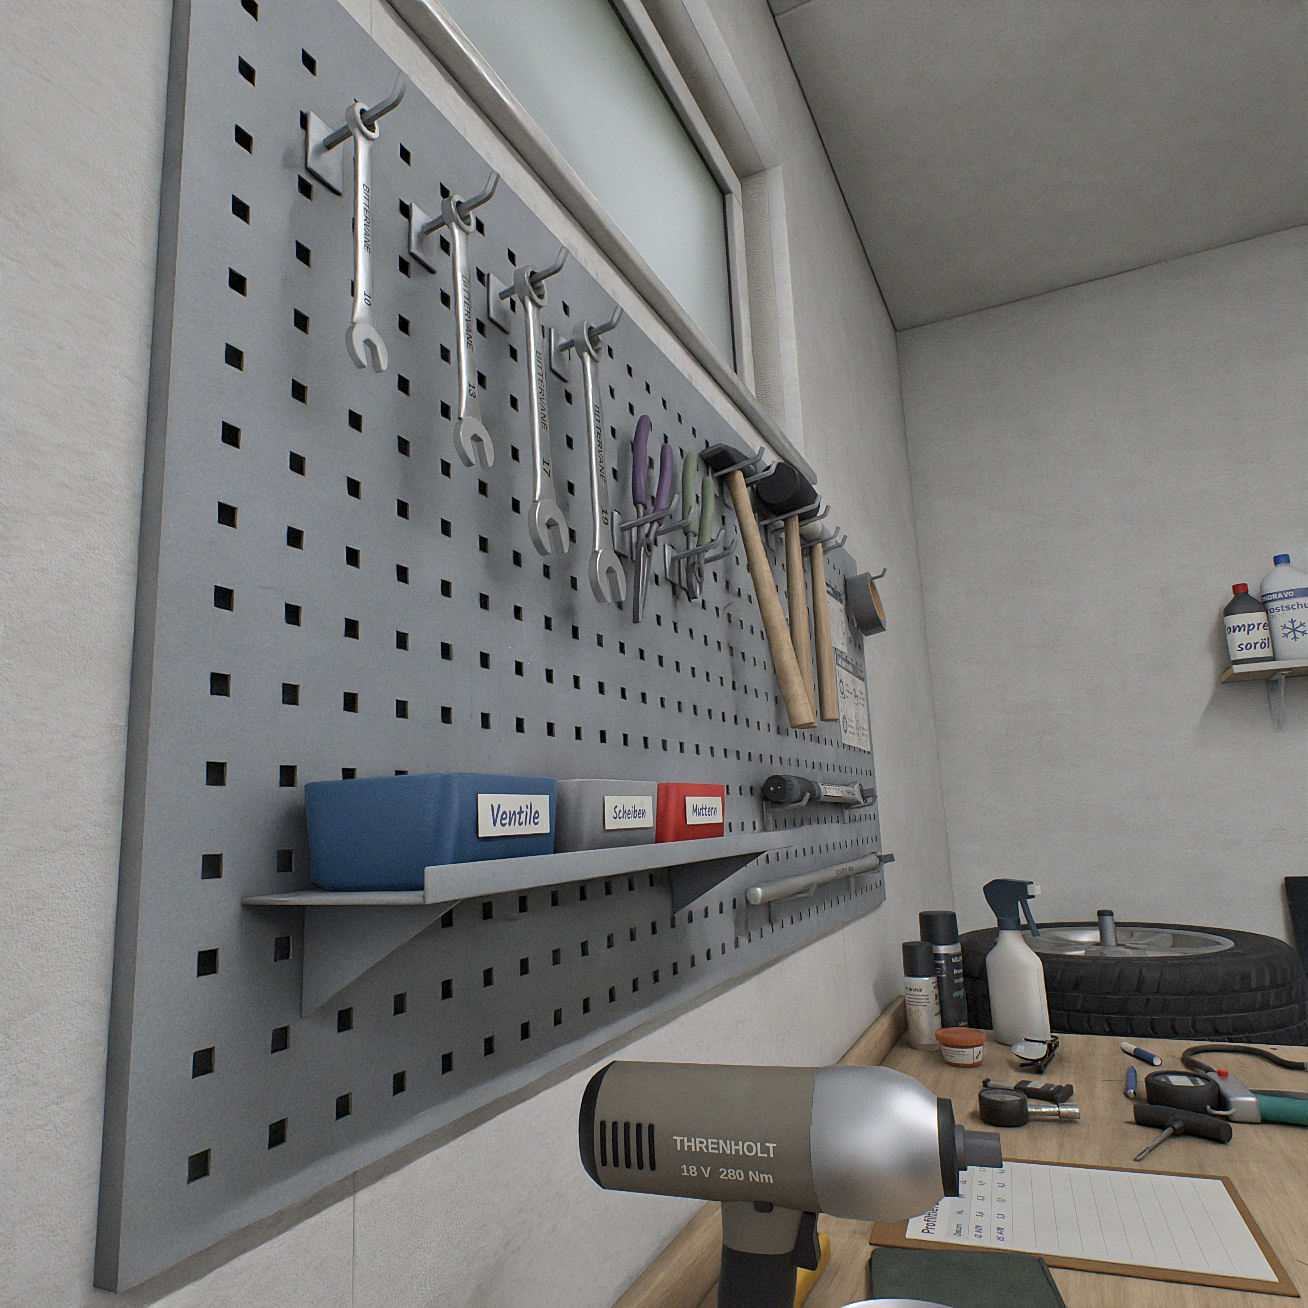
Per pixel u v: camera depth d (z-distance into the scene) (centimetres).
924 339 268.6
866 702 160.6
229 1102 35.9
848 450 180.7
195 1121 34.5
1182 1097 105.3
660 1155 43.6
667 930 74.7
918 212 218.0
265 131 43.9
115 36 38.5
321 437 45.0
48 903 31.9
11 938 30.7
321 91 48.0
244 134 44.5
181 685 36.2
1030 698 241.4
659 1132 43.9
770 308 152.4
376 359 44.5
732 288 144.6
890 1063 133.1
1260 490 225.3
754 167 156.0
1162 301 241.6
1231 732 220.5
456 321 51.5
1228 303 234.6
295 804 40.7
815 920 114.8
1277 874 212.4
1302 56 176.9
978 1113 109.7
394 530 49.2
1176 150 201.1
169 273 38.4
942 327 266.8
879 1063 132.2
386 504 48.8
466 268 53.0
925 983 140.8
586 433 71.9
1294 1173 88.3
